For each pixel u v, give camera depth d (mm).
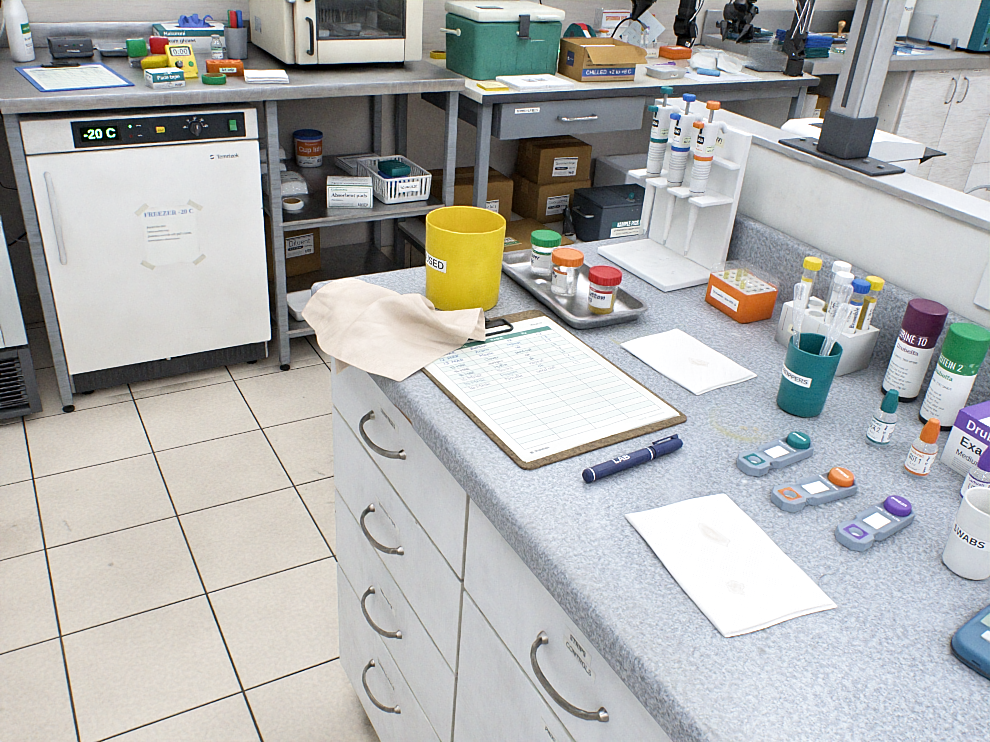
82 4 2630
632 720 759
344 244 3439
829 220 1219
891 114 3789
